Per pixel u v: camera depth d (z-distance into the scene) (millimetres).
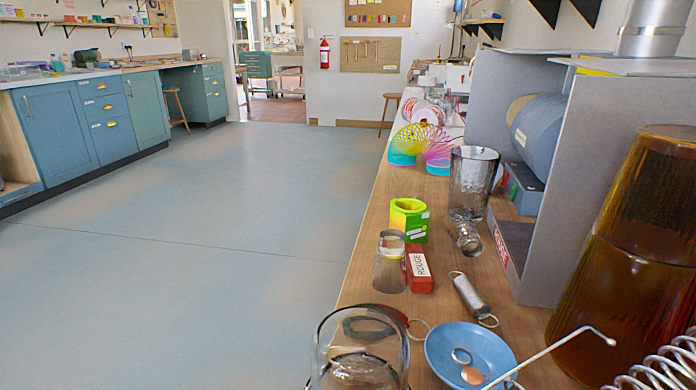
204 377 1362
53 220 2505
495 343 356
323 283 1880
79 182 3077
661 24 527
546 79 906
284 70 13189
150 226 2432
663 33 528
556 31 1458
